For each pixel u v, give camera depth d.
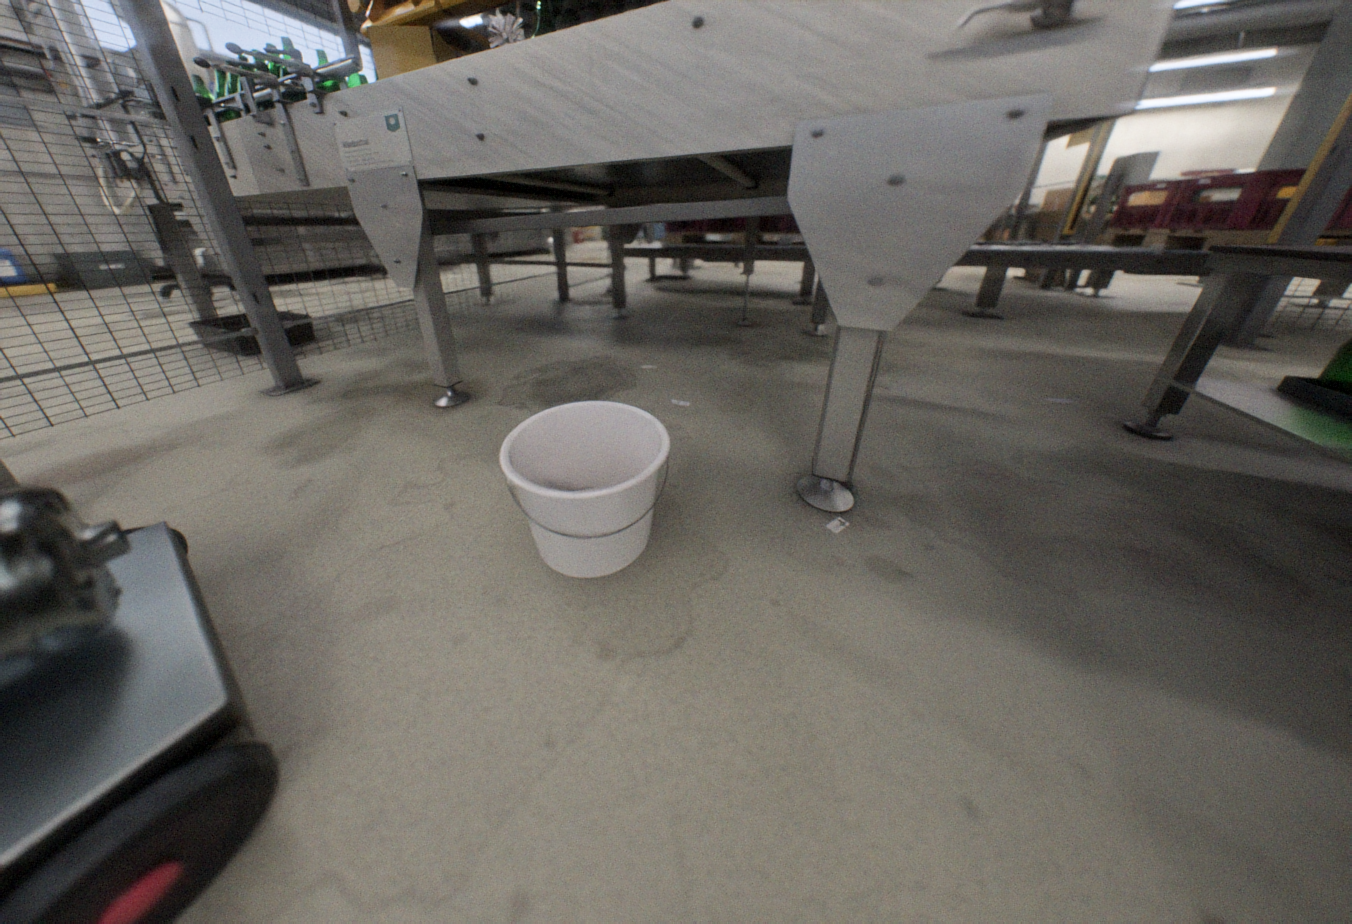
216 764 0.317
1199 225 1.920
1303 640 0.493
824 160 0.526
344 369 1.486
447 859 0.331
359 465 0.883
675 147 0.610
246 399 1.234
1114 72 0.398
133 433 1.036
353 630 0.521
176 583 0.456
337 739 0.410
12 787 0.290
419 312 1.087
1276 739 0.400
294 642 0.506
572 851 0.334
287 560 0.632
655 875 0.321
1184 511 0.712
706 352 1.629
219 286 3.728
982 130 0.450
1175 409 0.926
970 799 0.361
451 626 0.524
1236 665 0.467
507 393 1.254
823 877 0.319
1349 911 0.301
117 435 1.026
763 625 0.520
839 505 0.725
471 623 0.528
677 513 0.724
